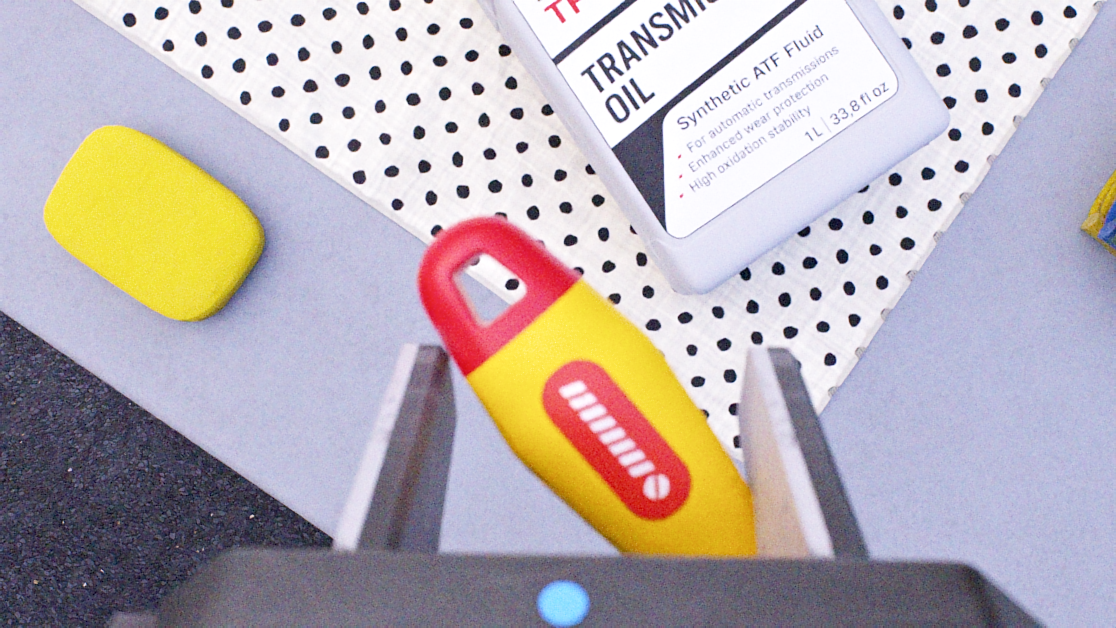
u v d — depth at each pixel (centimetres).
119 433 116.8
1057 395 42.6
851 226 42.3
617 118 36.2
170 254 40.2
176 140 42.3
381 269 42.4
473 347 14.7
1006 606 10.1
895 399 42.6
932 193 42.2
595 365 14.4
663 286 42.3
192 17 42.0
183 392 42.5
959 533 42.7
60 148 42.3
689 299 42.3
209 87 42.1
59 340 42.5
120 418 116.7
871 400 42.6
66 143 42.3
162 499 117.0
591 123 36.3
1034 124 42.3
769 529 14.1
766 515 14.4
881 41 36.1
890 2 42.0
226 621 9.6
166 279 40.2
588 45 36.1
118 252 40.2
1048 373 42.6
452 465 42.6
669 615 9.6
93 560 117.2
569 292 14.8
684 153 36.2
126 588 117.3
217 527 117.1
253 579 10.1
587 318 14.7
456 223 15.3
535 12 36.1
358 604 9.8
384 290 42.4
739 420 16.9
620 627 9.5
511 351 14.4
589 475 14.6
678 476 14.7
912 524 42.7
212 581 10.1
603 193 42.2
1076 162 42.3
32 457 116.8
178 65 42.1
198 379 42.5
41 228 42.4
